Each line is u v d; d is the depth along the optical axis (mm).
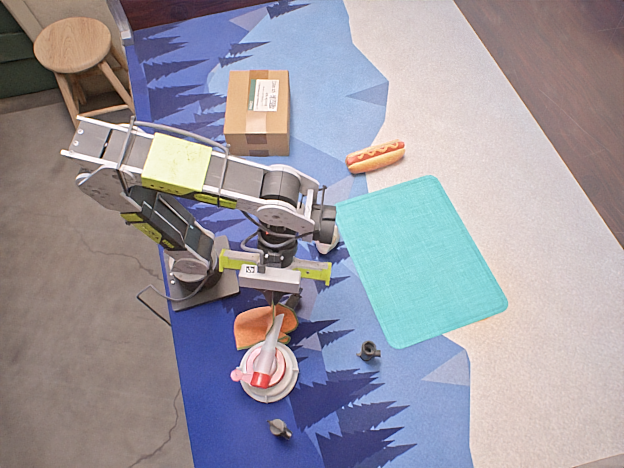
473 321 901
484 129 1123
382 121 1138
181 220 749
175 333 898
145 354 1618
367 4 1339
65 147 2041
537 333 891
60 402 1546
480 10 1229
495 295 925
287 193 589
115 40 1960
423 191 1040
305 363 868
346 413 828
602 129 939
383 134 1119
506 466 786
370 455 796
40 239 1831
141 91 1191
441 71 1213
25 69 2066
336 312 913
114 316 1682
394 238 986
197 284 881
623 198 934
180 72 1221
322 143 1109
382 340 887
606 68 893
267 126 1020
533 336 888
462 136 1114
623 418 821
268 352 777
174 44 1270
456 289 931
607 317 904
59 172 1979
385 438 808
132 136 565
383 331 893
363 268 954
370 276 946
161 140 571
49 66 1655
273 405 835
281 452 800
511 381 850
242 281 637
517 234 990
